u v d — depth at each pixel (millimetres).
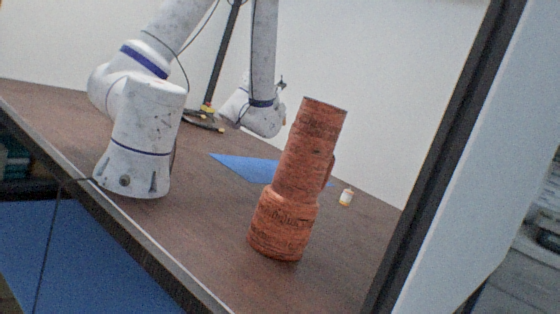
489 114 477
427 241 496
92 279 1615
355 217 1478
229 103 1435
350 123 2016
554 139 1256
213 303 701
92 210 941
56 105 1594
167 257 796
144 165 1011
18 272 1505
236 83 2516
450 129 488
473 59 473
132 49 1118
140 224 883
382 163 1903
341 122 910
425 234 498
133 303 1560
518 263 1723
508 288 1742
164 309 1588
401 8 1877
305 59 2202
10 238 1687
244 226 1063
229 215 1101
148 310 1551
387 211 1720
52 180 2417
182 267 778
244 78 1455
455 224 576
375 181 1920
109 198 955
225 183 1358
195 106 2613
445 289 744
